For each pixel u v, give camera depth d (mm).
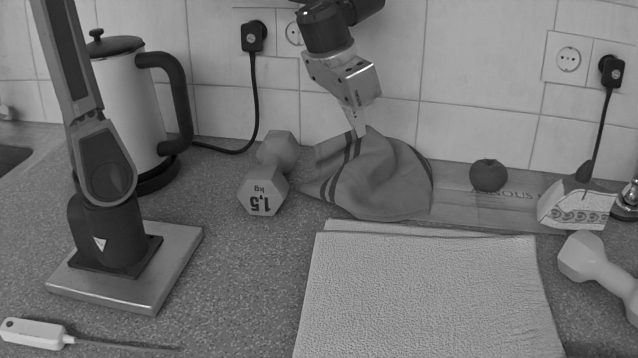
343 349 417
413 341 427
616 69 618
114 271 507
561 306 483
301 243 594
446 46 704
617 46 625
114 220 484
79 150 422
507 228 615
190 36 789
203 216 644
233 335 458
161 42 806
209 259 563
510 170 757
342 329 439
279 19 733
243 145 841
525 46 673
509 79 704
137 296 481
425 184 685
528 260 530
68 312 470
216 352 438
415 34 706
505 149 761
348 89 569
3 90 947
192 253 569
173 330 460
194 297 505
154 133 689
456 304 469
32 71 901
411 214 640
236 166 772
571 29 641
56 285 486
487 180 664
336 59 579
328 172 726
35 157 799
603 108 658
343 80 567
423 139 787
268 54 766
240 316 482
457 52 704
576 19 632
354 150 713
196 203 673
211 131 872
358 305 469
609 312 467
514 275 503
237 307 493
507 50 683
